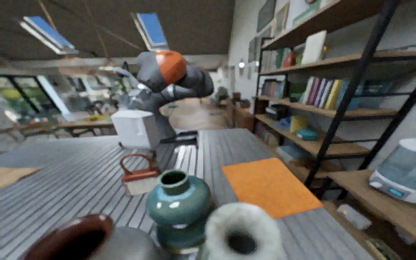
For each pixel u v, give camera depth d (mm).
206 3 3573
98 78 8468
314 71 1253
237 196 552
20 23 3741
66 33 4067
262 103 1868
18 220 490
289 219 454
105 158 903
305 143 965
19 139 3339
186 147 1024
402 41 689
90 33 4113
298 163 1192
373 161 866
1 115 4311
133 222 466
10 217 503
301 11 1335
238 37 3591
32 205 552
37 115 2293
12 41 4189
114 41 4404
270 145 1620
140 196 574
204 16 3869
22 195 607
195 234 320
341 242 385
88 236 238
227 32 4365
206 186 348
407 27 668
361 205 807
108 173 745
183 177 341
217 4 3610
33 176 738
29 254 174
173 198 295
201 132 1297
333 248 373
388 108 769
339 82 700
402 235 640
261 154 864
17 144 3030
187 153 915
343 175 694
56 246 195
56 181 690
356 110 734
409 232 433
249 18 2694
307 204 504
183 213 278
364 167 878
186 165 780
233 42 4184
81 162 858
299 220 449
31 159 926
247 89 3280
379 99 720
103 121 2186
